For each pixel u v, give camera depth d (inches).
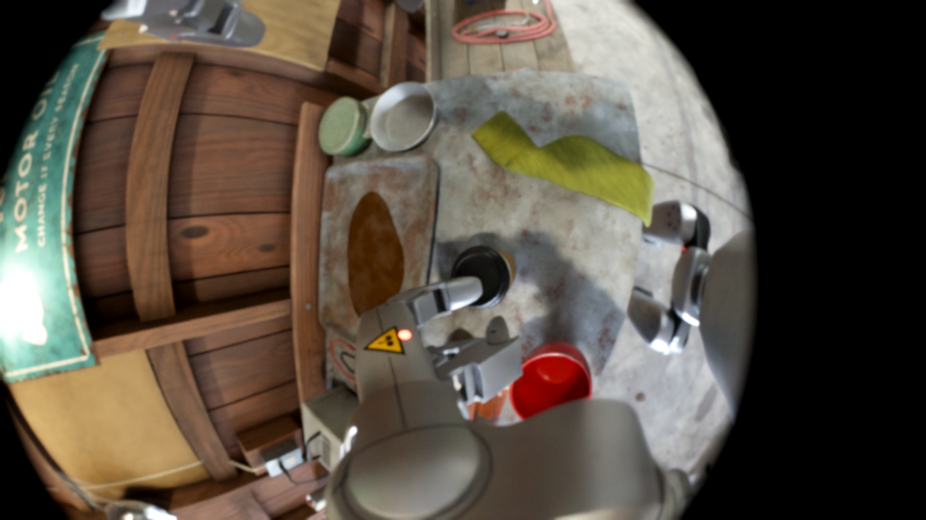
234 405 22.77
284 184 21.86
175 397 15.93
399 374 4.00
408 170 14.98
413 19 24.08
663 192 17.33
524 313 11.62
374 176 17.12
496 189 11.59
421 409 2.75
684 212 6.23
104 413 10.42
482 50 22.06
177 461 16.81
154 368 15.54
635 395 24.12
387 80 24.54
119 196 10.65
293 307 21.62
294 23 12.01
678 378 16.15
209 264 18.47
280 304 21.14
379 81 25.39
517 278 11.68
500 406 12.67
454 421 2.49
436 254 14.99
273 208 21.79
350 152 17.15
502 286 8.56
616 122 5.65
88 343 8.30
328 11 13.19
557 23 11.71
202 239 17.45
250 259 21.40
